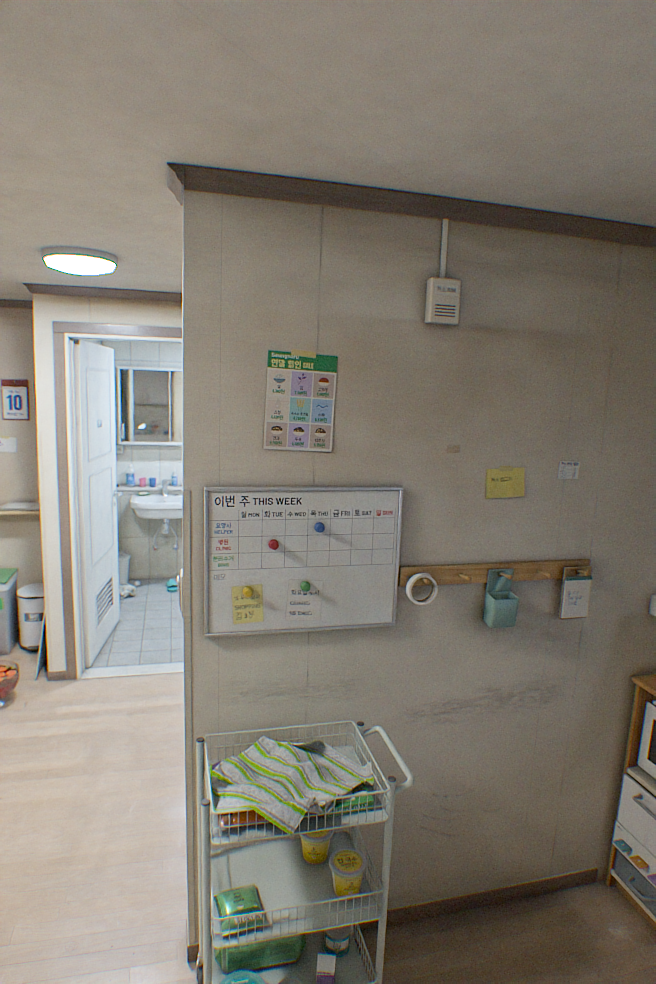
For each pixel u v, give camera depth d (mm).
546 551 1928
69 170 1498
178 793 2672
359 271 1630
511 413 1815
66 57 967
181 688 3628
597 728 2109
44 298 3286
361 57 948
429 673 1898
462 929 2017
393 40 897
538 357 1806
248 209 1533
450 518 1824
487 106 1094
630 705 2129
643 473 1972
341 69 988
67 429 3423
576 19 821
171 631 4469
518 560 1908
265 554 1686
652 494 1995
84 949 1880
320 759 1740
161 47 935
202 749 1666
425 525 1807
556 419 1856
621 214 1686
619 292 1837
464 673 1930
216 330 1565
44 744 2988
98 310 3365
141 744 3033
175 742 3065
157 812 2542
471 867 2077
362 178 1502
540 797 2099
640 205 1599
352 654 1820
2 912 1997
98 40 916
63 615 3593
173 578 5720
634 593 2046
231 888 1633
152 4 824
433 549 1827
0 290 3492
